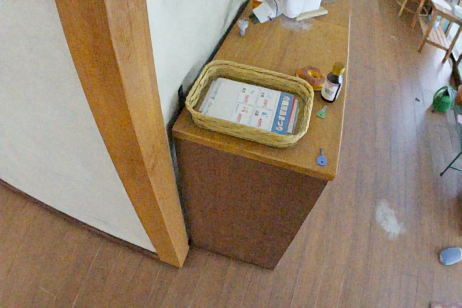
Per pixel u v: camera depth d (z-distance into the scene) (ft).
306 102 2.865
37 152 3.227
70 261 4.754
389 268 5.013
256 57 3.381
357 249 5.230
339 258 5.126
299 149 2.677
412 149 6.663
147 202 3.033
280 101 2.896
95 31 1.463
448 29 9.399
